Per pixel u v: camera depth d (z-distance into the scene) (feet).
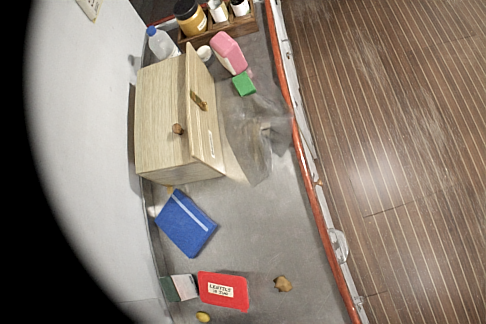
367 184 5.791
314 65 7.227
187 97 2.485
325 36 7.578
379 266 4.938
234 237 2.547
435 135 6.311
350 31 7.662
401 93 6.808
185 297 1.848
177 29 3.861
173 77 2.768
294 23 7.789
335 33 7.627
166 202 2.567
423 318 4.301
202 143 2.502
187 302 2.077
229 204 2.722
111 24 2.655
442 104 6.676
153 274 1.996
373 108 6.622
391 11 8.021
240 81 3.323
